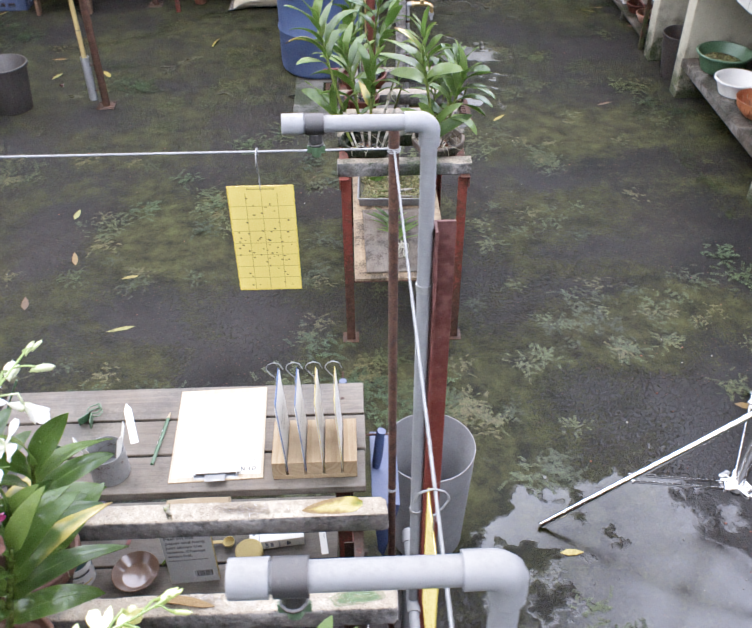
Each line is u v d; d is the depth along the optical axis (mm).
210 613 1461
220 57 5337
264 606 1472
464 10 5998
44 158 4316
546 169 4225
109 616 795
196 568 1918
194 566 1913
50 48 5450
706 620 2303
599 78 5088
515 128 4576
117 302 3392
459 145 2770
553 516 2512
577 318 3312
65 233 3778
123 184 4112
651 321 3298
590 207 3949
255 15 5919
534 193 4047
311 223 3843
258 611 1466
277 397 1602
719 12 4560
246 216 1280
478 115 4700
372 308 3361
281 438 1625
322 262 3606
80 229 3803
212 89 4965
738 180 4144
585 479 2685
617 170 4219
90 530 1617
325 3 4759
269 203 1267
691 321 3298
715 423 2875
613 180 4142
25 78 4642
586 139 4476
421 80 2608
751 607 2334
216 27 5739
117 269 3566
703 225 3829
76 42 5529
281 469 1671
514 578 506
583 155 4340
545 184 4113
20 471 1344
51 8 6026
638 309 3356
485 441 2811
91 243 3717
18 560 1165
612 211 3922
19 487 1485
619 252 3663
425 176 1020
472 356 3139
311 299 3406
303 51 4947
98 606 1471
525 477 2688
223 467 1699
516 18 5874
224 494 1676
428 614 850
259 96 4890
